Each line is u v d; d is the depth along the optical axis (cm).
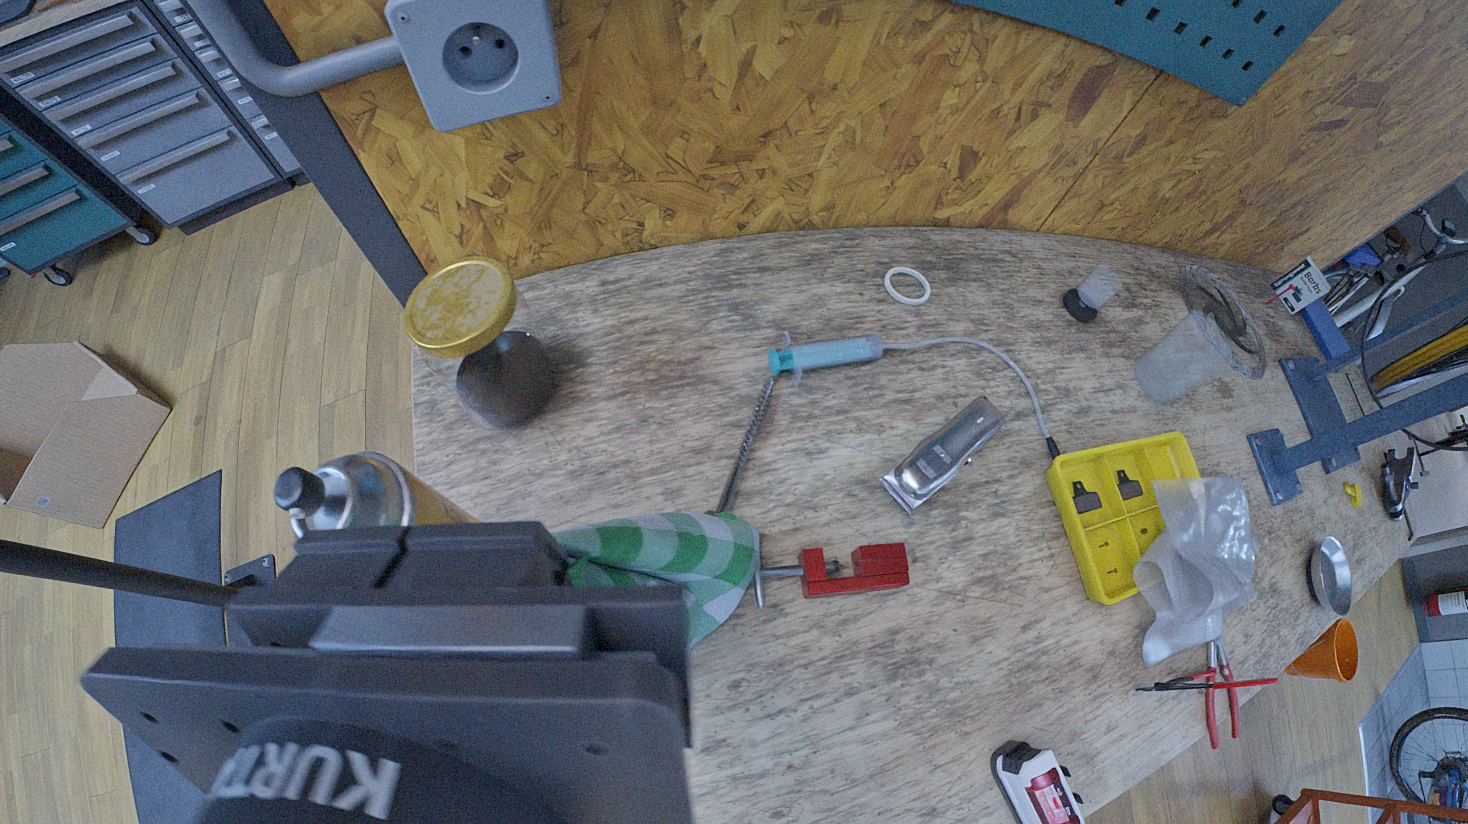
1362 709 172.9
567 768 6.0
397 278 30.8
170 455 96.3
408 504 17.7
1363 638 181.1
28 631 73.6
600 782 6.3
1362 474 58.7
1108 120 32.8
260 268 111.9
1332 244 56.2
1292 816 128.6
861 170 36.8
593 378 36.3
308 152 17.8
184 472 97.1
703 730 33.4
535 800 6.4
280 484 12.9
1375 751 171.8
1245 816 145.4
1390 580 198.3
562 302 36.9
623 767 6.1
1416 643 198.2
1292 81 26.0
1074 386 45.2
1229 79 25.6
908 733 35.9
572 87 22.2
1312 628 48.1
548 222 32.4
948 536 39.3
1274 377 55.8
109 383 91.6
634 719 5.5
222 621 94.4
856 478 38.7
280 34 11.7
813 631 36.0
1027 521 41.0
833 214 41.7
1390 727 178.2
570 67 20.8
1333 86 25.8
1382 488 60.3
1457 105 25.2
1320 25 20.1
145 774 79.6
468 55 15.8
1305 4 17.8
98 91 53.3
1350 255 106.2
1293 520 50.5
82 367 84.5
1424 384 168.1
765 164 33.9
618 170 30.2
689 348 38.2
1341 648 146.0
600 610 6.5
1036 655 39.0
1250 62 24.7
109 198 78.5
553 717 5.3
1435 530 232.3
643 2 18.3
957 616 38.2
